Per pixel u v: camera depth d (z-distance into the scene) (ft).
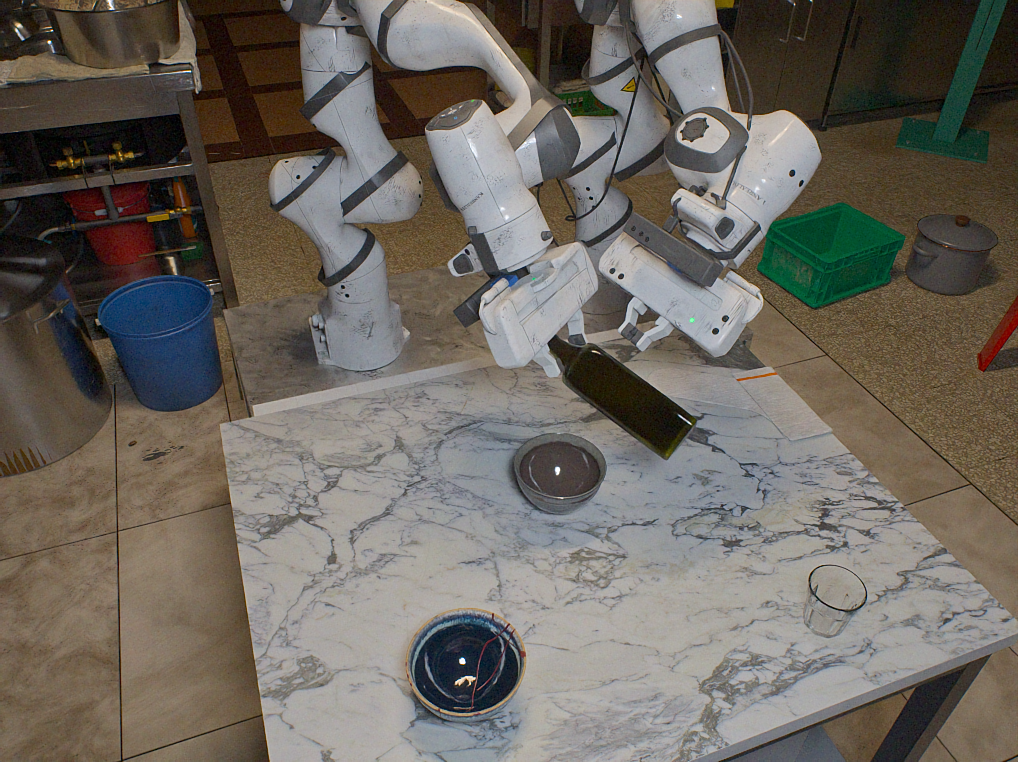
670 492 3.674
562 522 3.525
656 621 3.147
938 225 9.339
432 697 2.805
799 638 3.101
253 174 11.569
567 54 12.569
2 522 6.561
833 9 11.791
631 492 3.670
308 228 4.493
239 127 12.858
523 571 3.318
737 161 3.082
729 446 3.915
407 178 4.377
